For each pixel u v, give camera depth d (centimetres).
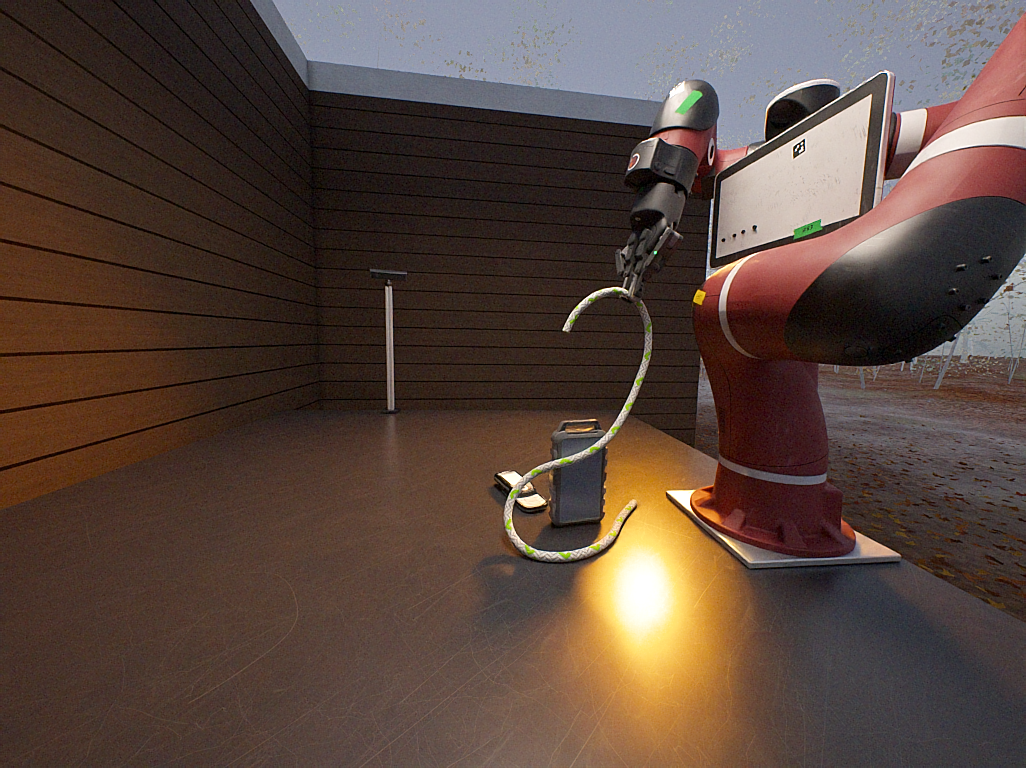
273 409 164.7
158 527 51.7
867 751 24.8
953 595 40.6
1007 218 27.4
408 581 41.2
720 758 24.2
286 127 175.0
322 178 203.8
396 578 41.7
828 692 29.0
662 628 35.1
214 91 126.4
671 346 243.4
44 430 76.7
